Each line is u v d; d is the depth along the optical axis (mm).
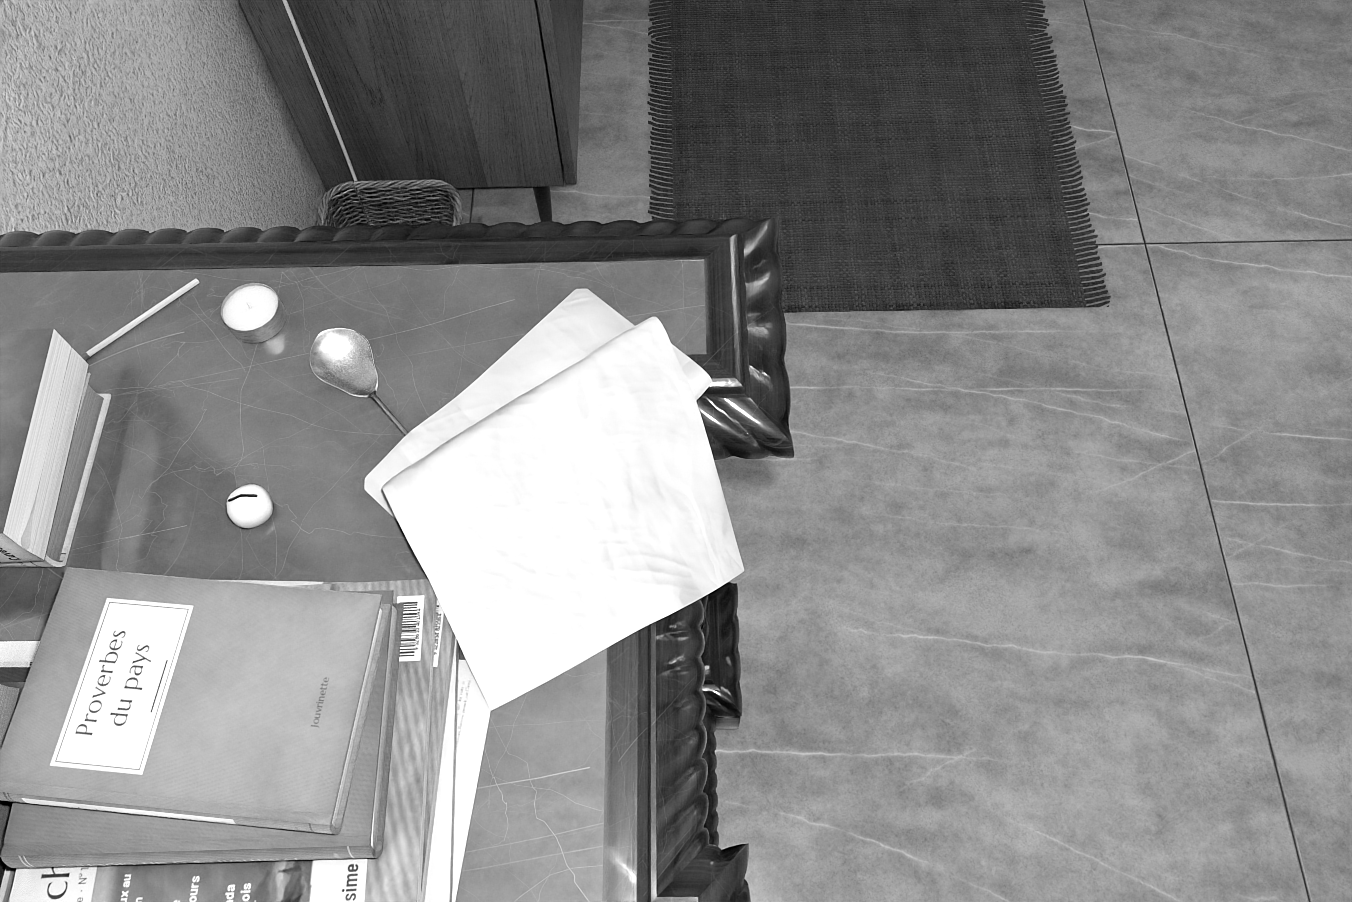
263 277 743
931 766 1517
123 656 550
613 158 2015
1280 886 1439
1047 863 1458
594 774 592
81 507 669
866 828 1482
